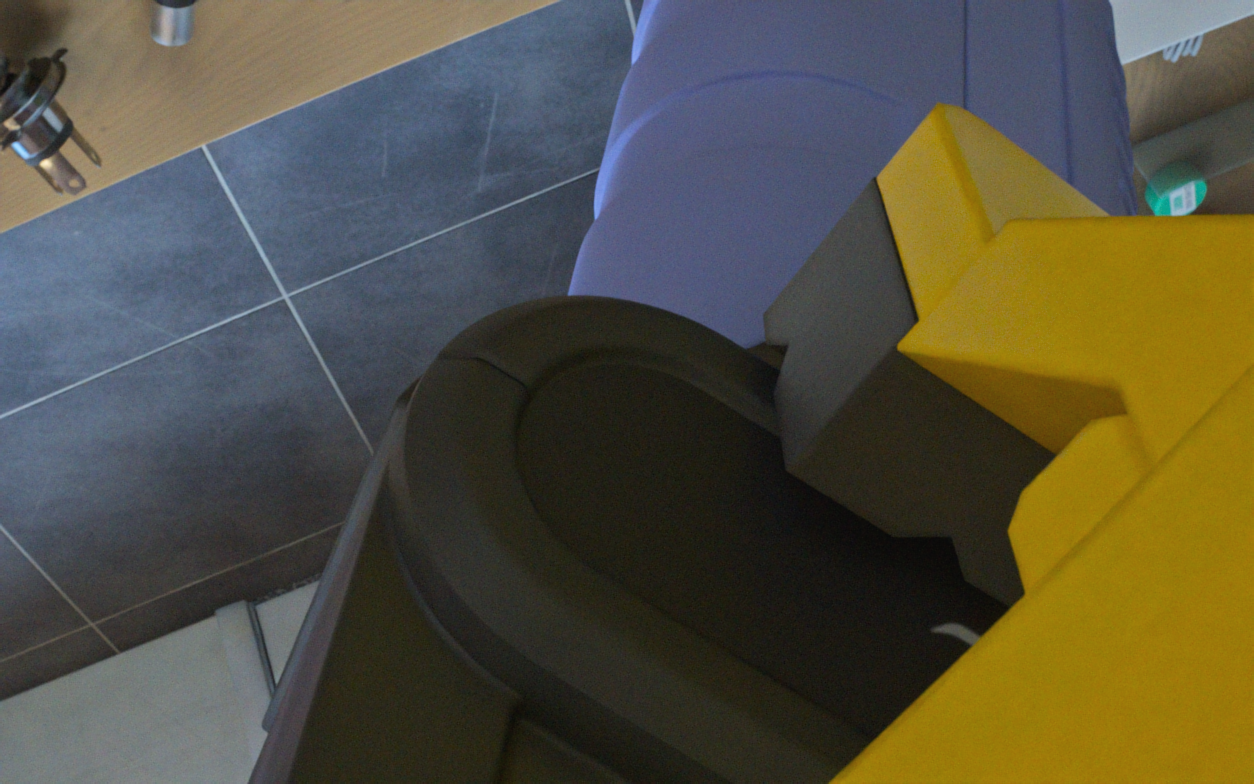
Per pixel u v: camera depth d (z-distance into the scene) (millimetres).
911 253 78
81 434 2185
